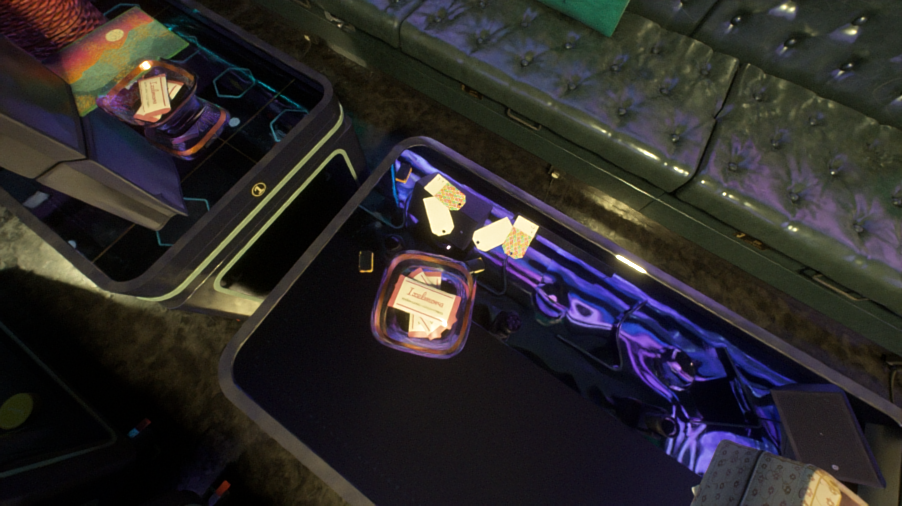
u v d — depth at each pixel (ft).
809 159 3.231
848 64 3.408
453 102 4.504
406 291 1.835
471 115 4.507
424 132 4.893
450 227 2.211
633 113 3.397
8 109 1.900
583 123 3.369
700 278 4.206
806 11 3.271
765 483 1.662
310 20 4.879
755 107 3.454
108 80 2.559
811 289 3.567
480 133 4.923
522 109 3.664
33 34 2.629
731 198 3.101
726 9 3.587
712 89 3.534
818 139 3.327
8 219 4.165
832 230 2.947
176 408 3.467
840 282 3.111
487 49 3.637
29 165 2.162
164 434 3.378
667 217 3.935
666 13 3.906
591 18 3.706
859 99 3.529
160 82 2.373
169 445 3.345
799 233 2.986
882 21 3.059
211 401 3.503
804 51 3.495
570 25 3.835
